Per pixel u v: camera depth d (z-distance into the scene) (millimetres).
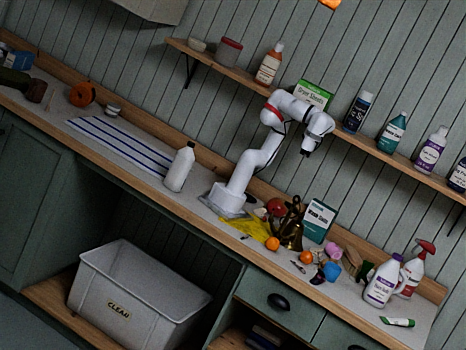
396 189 3271
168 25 3618
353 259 3104
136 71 3712
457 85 3127
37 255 3325
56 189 3207
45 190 3239
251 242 2934
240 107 3517
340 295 2835
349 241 3359
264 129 3481
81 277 3334
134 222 3809
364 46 3261
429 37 3151
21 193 3291
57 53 3883
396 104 3233
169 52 3631
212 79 3557
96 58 3795
